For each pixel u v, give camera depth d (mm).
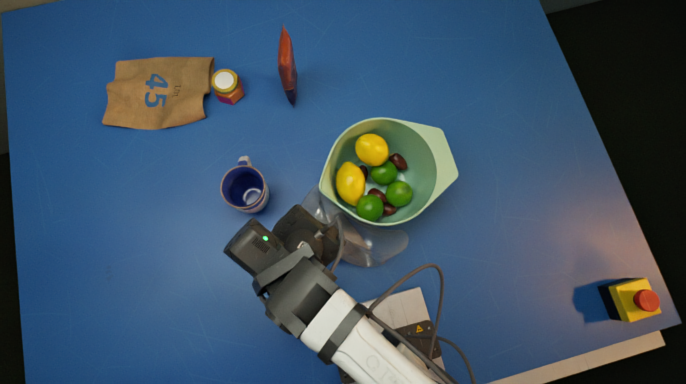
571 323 754
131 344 731
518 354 739
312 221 550
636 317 706
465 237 791
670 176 1581
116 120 825
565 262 782
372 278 768
